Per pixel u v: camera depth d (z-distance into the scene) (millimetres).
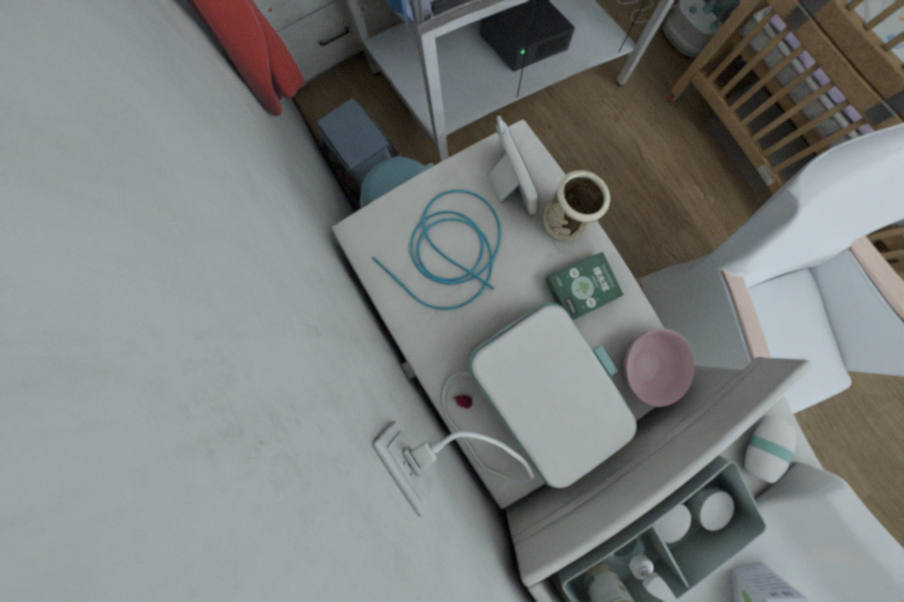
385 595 176
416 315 570
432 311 571
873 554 388
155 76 254
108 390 101
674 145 1451
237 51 500
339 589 148
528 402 455
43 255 105
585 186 504
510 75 1230
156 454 105
